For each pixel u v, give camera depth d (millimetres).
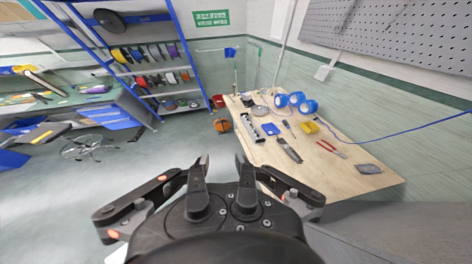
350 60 602
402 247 273
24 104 1290
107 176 1437
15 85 1519
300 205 77
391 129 540
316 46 744
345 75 645
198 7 1287
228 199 74
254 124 822
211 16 1368
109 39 1348
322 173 572
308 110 818
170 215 62
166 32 1403
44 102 1256
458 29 328
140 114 1769
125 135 1923
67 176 1460
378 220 436
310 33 730
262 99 1064
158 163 1531
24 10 1014
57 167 1557
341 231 424
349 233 396
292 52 944
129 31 1328
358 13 503
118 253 501
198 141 1763
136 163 1546
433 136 438
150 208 72
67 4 1060
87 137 1930
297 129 785
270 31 1108
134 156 1625
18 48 1255
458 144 396
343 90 679
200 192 70
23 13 999
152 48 1305
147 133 1932
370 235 354
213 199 74
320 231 526
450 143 410
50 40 1256
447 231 288
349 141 698
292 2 803
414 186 529
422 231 311
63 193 1318
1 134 1720
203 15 1347
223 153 1594
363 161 606
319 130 770
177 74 1847
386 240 312
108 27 1134
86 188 1346
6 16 947
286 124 788
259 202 72
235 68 1904
